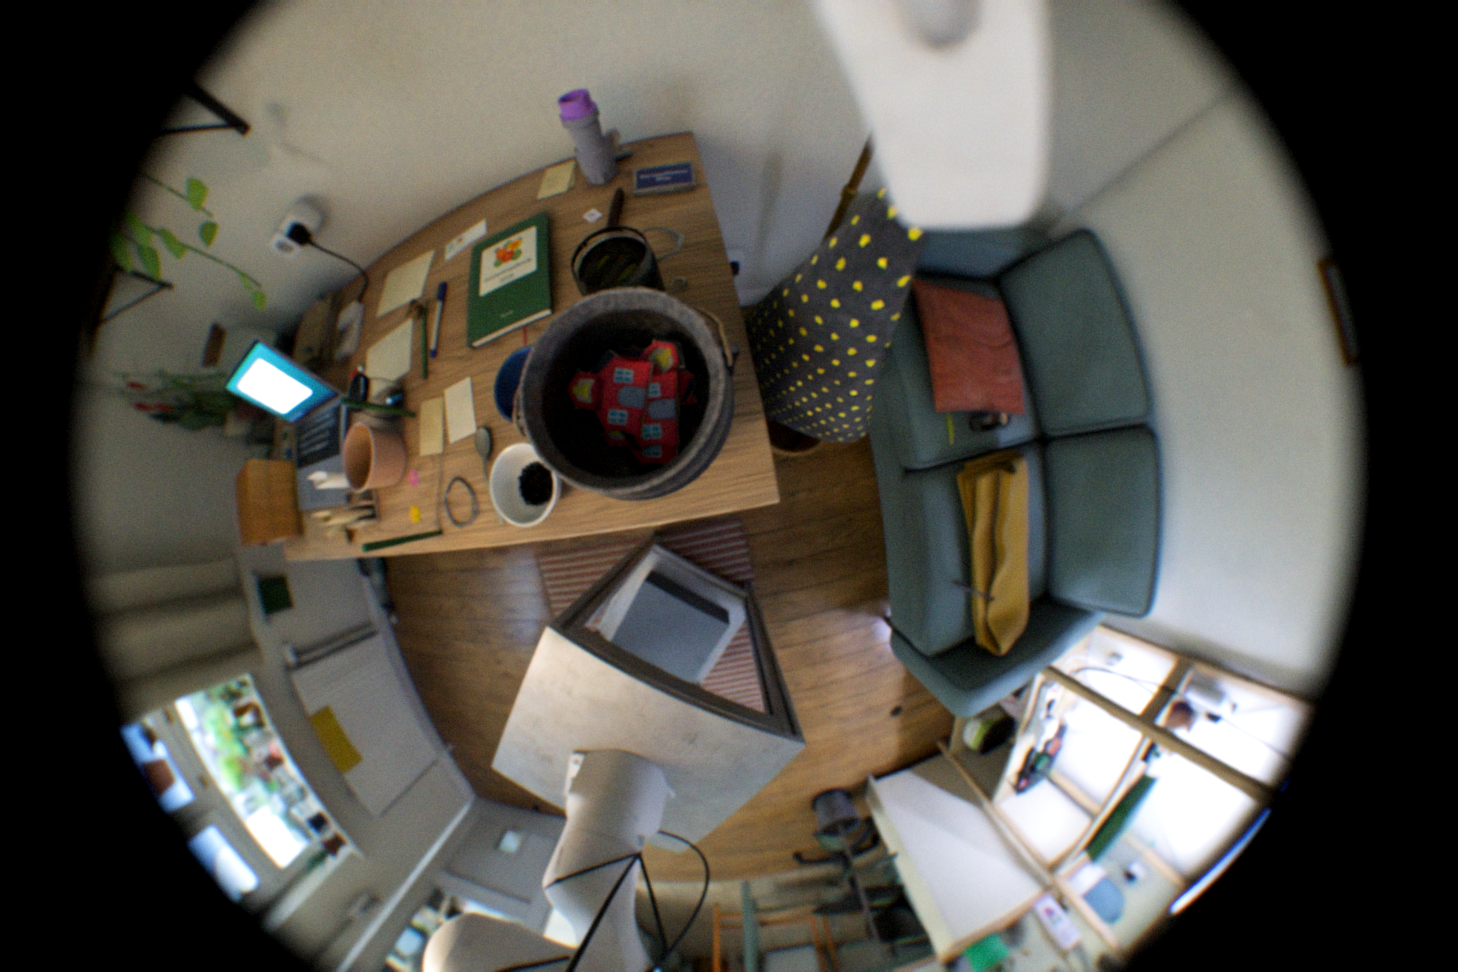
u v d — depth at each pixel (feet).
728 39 0.693
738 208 2.061
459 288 1.237
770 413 1.679
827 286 0.656
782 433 3.649
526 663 3.560
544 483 1.158
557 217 1.248
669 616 2.767
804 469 3.659
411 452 1.204
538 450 0.707
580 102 0.738
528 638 3.576
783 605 3.597
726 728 1.130
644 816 0.840
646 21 0.551
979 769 2.577
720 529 3.613
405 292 1.238
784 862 3.343
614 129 1.071
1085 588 1.658
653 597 2.774
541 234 1.182
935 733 3.483
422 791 2.377
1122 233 1.005
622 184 1.255
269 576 1.536
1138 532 1.180
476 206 1.262
